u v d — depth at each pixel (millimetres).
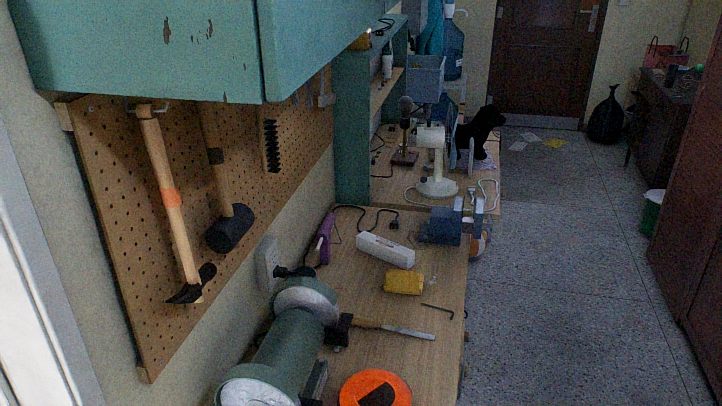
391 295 1402
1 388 666
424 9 3059
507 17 4551
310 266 1522
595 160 4291
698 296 2352
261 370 894
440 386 1128
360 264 1529
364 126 1734
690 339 2370
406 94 2710
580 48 4533
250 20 473
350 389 1074
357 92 1682
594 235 3278
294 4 515
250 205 1109
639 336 2486
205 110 805
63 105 591
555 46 4571
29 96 561
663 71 3722
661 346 2427
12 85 539
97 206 654
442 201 1867
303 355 1006
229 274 1042
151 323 792
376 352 1218
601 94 4683
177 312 862
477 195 1906
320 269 1508
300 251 1554
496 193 1911
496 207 1826
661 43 4380
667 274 2717
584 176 4027
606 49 4497
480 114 2105
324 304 1120
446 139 1836
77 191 644
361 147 1774
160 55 511
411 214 1786
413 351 1220
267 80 501
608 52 4505
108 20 505
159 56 512
